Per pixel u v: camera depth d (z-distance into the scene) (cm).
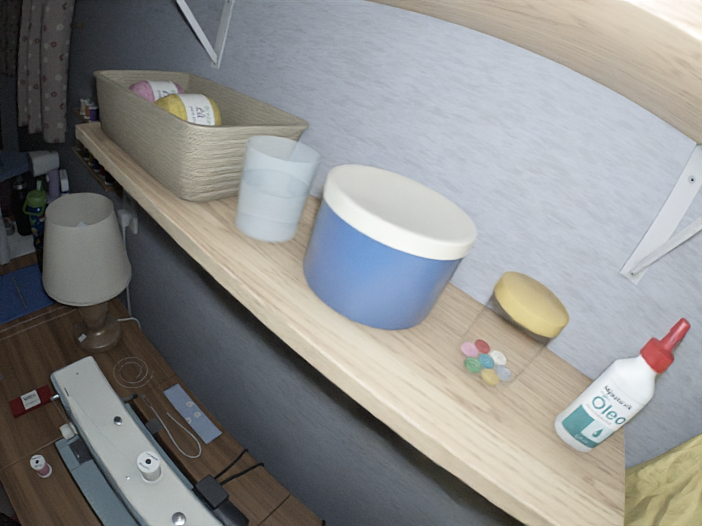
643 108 21.6
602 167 25.4
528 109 27.9
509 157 30.4
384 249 23.8
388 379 23.7
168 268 78.3
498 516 42.8
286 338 26.0
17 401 52.7
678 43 8.6
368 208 24.3
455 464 20.0
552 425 23.7
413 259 23.9
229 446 65.7
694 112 14.0
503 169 31.1
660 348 17.2
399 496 54.5
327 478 66.1
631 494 24.7
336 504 67.9
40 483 43.9
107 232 57.8
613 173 25.0
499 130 30.2
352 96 38.2
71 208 61.5
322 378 56.2
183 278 74.9
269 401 68.8
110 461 36.9
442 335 29.6
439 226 25.7
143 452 36.1
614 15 10.3
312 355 24.8
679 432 24.9
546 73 25.8
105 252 58.4
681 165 20.8
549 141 27.7
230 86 49.2
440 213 28.2
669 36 8.6
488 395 24.9
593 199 26.7
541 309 22.0
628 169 24.0
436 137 34.2
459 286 37.6
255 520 54.6
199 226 32.0
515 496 17.9
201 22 49.0
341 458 60.6
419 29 31.2
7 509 75.8
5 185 152.4
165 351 96.9
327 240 26.6
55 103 84.8
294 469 73.0
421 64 32.4
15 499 39.1
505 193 31.7
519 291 23.1
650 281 25.0
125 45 65.6
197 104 39.9
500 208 32.5
